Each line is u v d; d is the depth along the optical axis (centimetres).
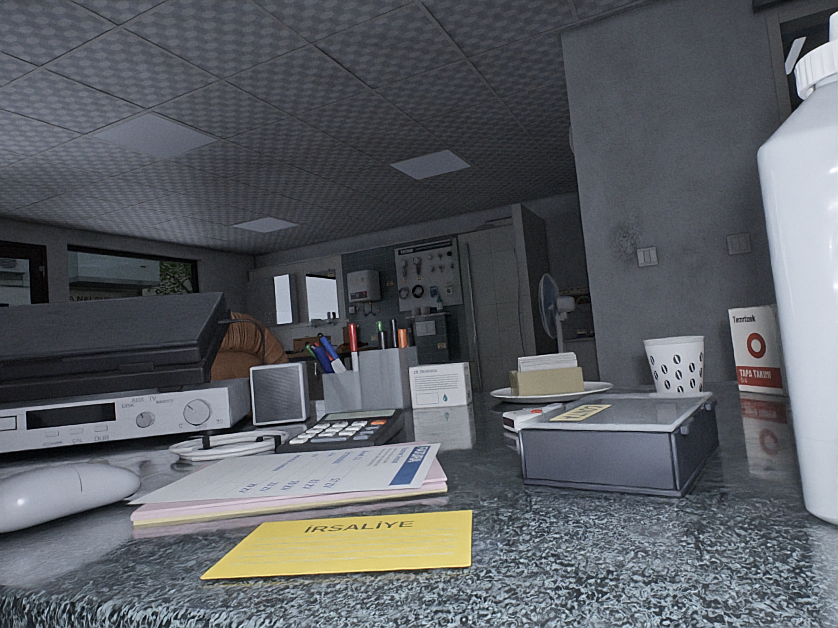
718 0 247.9
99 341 74.5
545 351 553.0
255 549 28.5
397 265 679.7
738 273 242.3
